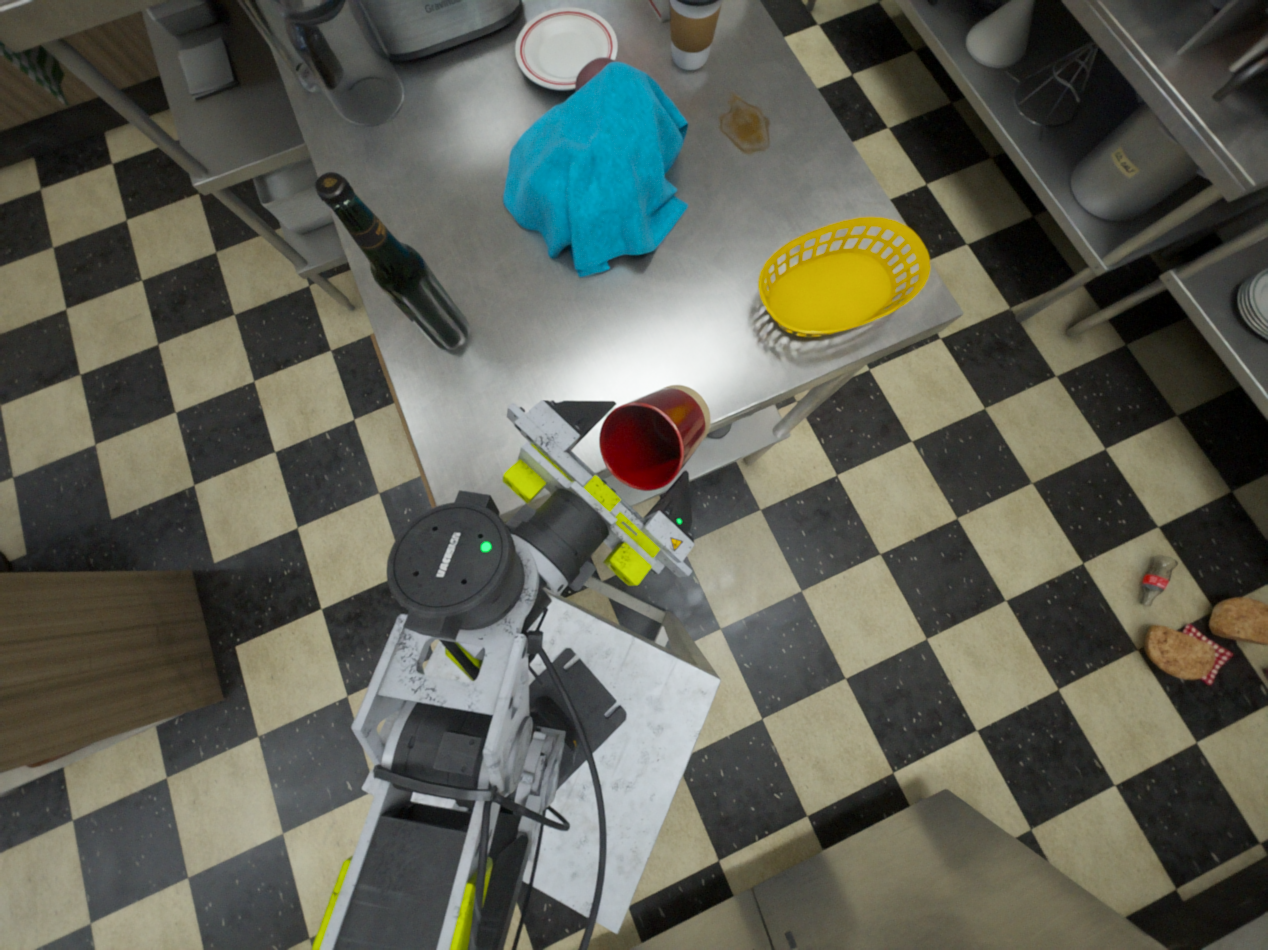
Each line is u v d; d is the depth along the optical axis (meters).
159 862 1.270
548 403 0.331
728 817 1.269
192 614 1.368
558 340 0.579
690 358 0.571
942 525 1.417
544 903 1.236
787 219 0.607
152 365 1.565
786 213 0.609
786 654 1.350
